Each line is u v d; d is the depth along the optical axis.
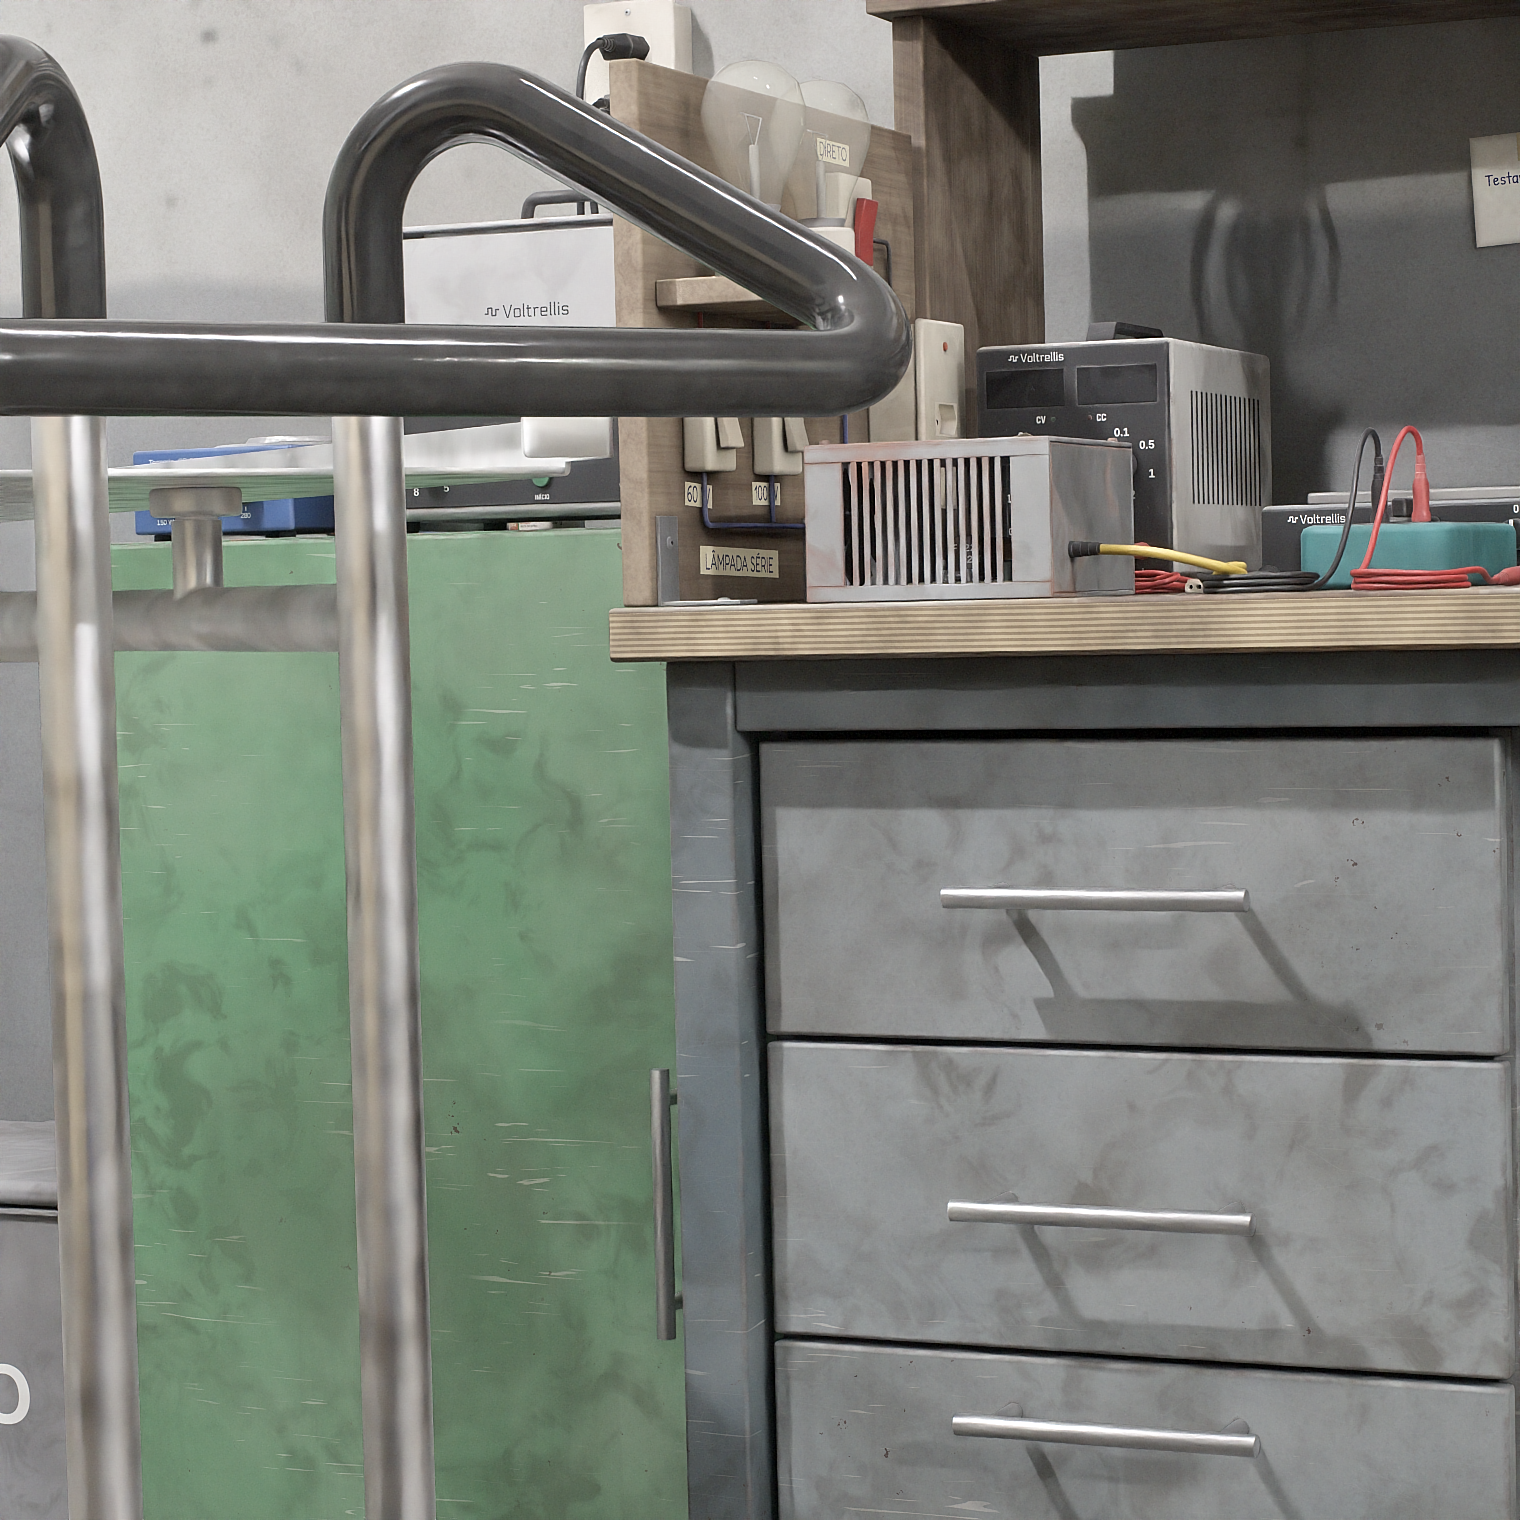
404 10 2.860
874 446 1.977
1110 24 2.445
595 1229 2.334
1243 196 2.596
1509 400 2.528
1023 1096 1.998
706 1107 2.054
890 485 1.975
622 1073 2.320
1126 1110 1.974
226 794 2.428
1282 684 1.911
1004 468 2.106
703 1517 2.068
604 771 2.314
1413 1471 1.921
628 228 2.014
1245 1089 1.946
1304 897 1.928
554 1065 2.340
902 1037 2.026
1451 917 1.896
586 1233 2.337
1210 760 1.944
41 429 1.257
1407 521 2.088
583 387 1.158
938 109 2.407
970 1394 2.020
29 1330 2.630
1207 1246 1.960
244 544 2.412
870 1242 2.039
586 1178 2.335
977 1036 2.007
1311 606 1.866
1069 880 1.980
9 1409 2.644
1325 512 2.260
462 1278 2.375
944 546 2.414
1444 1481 1.914
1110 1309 1.984
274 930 2.419
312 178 2.902
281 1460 2.439
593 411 1.168
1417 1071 1.908
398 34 2.864
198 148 2.943
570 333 1.161
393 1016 1.323
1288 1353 1.945
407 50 2.861
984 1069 2.006
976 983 2.005
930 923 2.014
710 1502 2.066
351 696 1.319
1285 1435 1.948
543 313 2.342
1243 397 2.424
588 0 2.796
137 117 2.965
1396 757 1.904
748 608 1.994
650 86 2.022
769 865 2.052
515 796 2.340
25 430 3.025
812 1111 2.049
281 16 2.905
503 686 2.340
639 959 2.311
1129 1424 1.983
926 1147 2.023
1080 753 1.974
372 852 1.319
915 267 2.392
